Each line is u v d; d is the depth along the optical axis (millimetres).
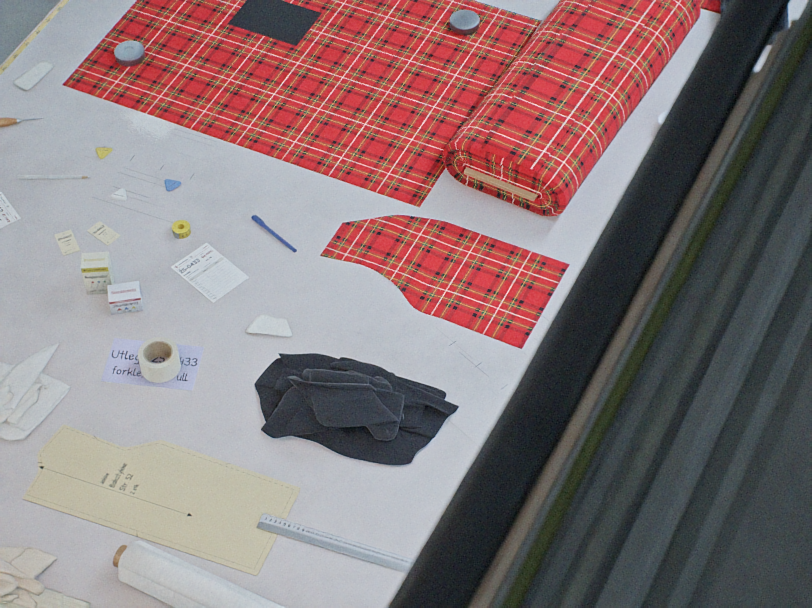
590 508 1024
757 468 1133
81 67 4346
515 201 3997
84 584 3394
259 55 4362
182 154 4146
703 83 1197
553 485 1097
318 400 3576
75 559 3431
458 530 966
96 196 4063
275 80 4302
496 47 4363
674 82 4271
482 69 4313
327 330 3790
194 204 4040
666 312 1102
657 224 1121
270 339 3777
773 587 1118
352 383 3575
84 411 3663
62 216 4024
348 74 4311
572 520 1017
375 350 3752
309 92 4272
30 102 4271
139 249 3953
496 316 3804
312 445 3595
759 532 1119
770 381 1150
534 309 3815
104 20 4461
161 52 4376
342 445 3577
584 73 4086
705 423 1056
